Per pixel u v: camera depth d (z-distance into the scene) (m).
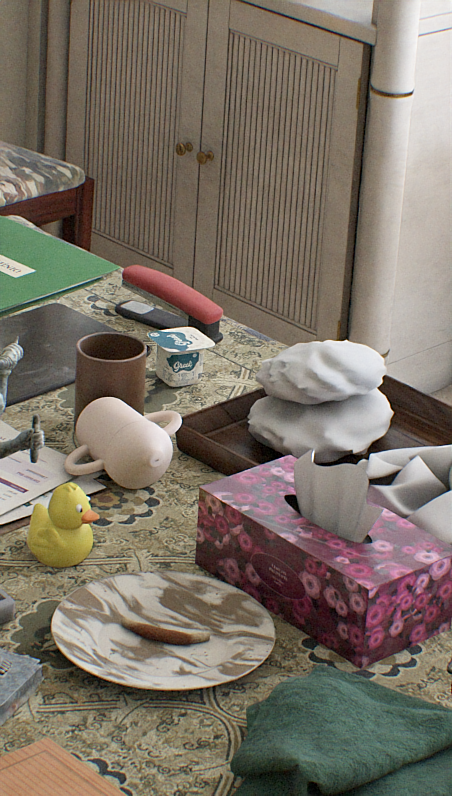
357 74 3.942
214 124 4.244
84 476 2.348
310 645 2.094
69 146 4.574
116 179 4.506
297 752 1.845
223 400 2.548
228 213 4.294
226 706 1.994
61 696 1.992
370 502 2.172
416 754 1.889
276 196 4.182
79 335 2.663
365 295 4.070
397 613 2.067
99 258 2.867
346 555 2.077
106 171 4.520
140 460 2.297
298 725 1.901
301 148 4.101
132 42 4.360
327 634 2.086
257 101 4.153
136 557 2.221
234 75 4.176
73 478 2.344
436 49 4.010
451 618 2.128
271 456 2.419
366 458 2.428
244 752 1.882
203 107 4.254
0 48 4.526
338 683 1.962
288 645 2.092
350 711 1.926
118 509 2.306
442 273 4.260
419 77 4.004
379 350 4.114
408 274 4.186
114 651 2.052
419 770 1.895
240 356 2.654
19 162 4.031
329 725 1.899
